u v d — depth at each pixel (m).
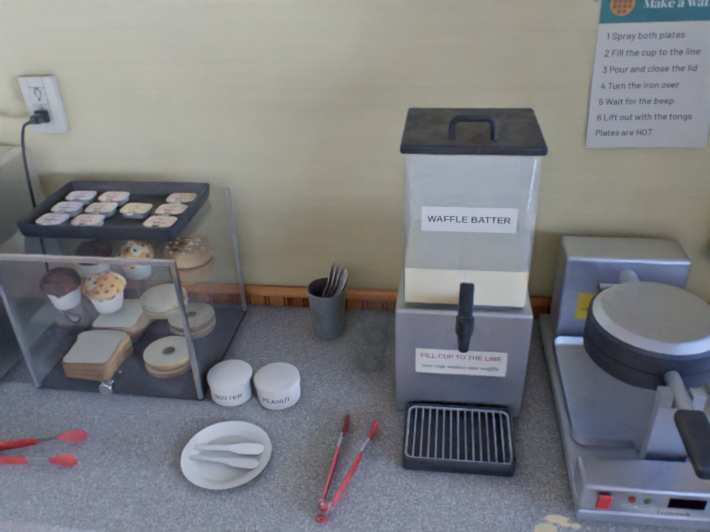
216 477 1.010
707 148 1.138
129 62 1.206
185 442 1.085
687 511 0.866
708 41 1.047
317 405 1.153
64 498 0.988
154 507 0.968
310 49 1.148
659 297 1.002
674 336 0.913
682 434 0.807
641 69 1.085
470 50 1.110
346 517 0.940
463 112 1.016
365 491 0.981
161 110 1.247
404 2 1.086
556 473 0.996
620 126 1.135
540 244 1.280
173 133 1.269
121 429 1.117
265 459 1.031
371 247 1.338
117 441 1.092
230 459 1.034
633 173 1.180
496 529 0.912
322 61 1.156
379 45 1.128
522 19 1.073
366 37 1.124
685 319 0.948
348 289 1.394
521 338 1.017
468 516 0.933
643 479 0.873
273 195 1.308
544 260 1.297
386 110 1.186
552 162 1.192
